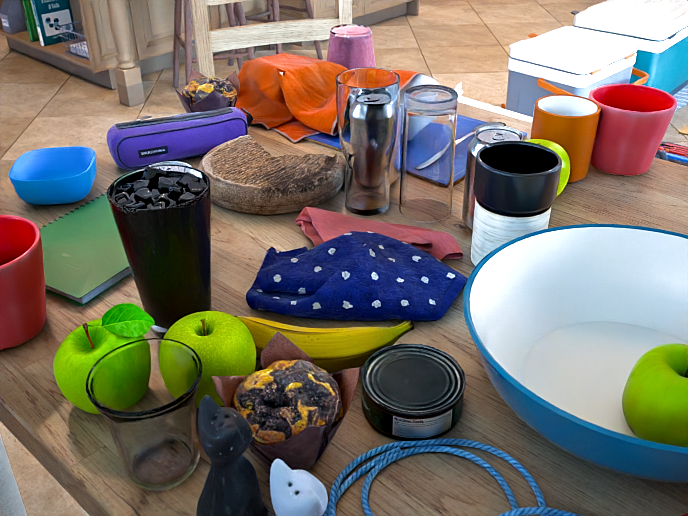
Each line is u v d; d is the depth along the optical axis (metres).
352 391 0.545
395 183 0.967
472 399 0.622
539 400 0.497
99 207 0.897
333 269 0.734
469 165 0.816
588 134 0.922
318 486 0.420
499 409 0.611
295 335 0.641
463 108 1.193
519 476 0.551
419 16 4.623
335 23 1.886
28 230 0.699
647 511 0.523
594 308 0.695
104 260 0.794
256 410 0.525
